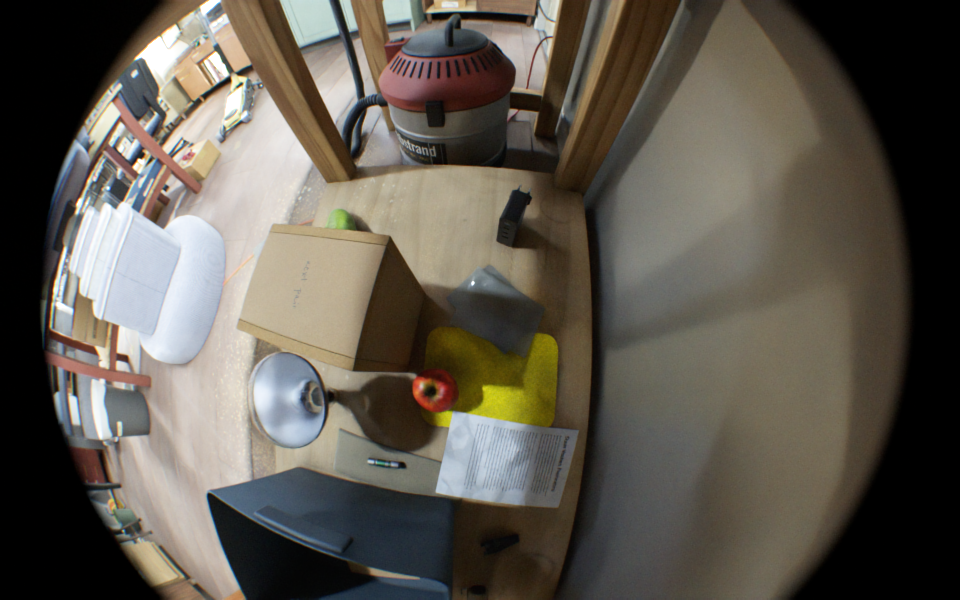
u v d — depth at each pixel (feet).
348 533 0.656
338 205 1.656
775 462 0.268
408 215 1.625
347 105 2.862
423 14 3.769
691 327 0.746
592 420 1.460
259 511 0.530
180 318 1.548
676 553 0.441
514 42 3.458
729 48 0.298
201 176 2.569
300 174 2.507
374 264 0.799
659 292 0.967
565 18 1.228
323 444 1.242
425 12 3.497
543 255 1.557
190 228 1.726
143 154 1.841
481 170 1.728
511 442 1.273
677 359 0.803
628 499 0.865
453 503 1.161
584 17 1.174
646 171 1.033
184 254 1.607
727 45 0.298
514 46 3.392
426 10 3.482
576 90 1.924
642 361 1.045
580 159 1.385
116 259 0.732
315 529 0.570
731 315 0.557
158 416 1.604
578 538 1.169
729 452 0.445
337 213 1.477
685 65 0.555
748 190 0.457
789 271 0.339
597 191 1.661
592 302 1.712
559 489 1.194
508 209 1.319
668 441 0.745
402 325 1.146
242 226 2.336
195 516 1.249
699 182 0.680
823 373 0.203
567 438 1.274
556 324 1.447
